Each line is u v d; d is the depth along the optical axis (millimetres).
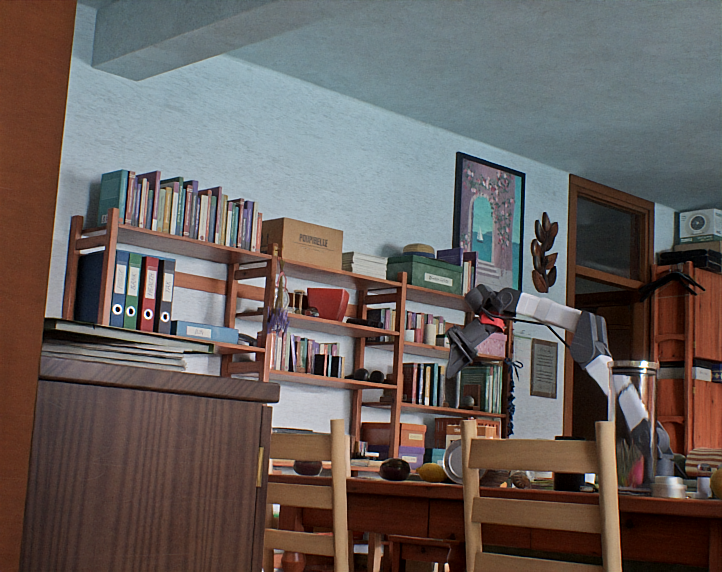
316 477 3101
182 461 1335
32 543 1203
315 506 2800
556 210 7823
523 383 7420
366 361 6524
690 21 5278
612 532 2223
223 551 1363
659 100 6367
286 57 6033
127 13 5346
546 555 3602
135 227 5181
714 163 7517
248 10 4712
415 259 6378
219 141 5966
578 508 2276
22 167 963
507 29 5492
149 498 1302
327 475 6257
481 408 6706
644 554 2472
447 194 7103
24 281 955
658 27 5367
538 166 7734
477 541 2467
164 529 1311
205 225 5482
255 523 1400
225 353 5780
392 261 6466
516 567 2372
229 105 6031
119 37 5361
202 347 1443
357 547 6356
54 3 996
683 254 8388
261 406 1419
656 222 8630
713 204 8579
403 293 6282
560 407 7664
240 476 1389
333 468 2768
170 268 5309
